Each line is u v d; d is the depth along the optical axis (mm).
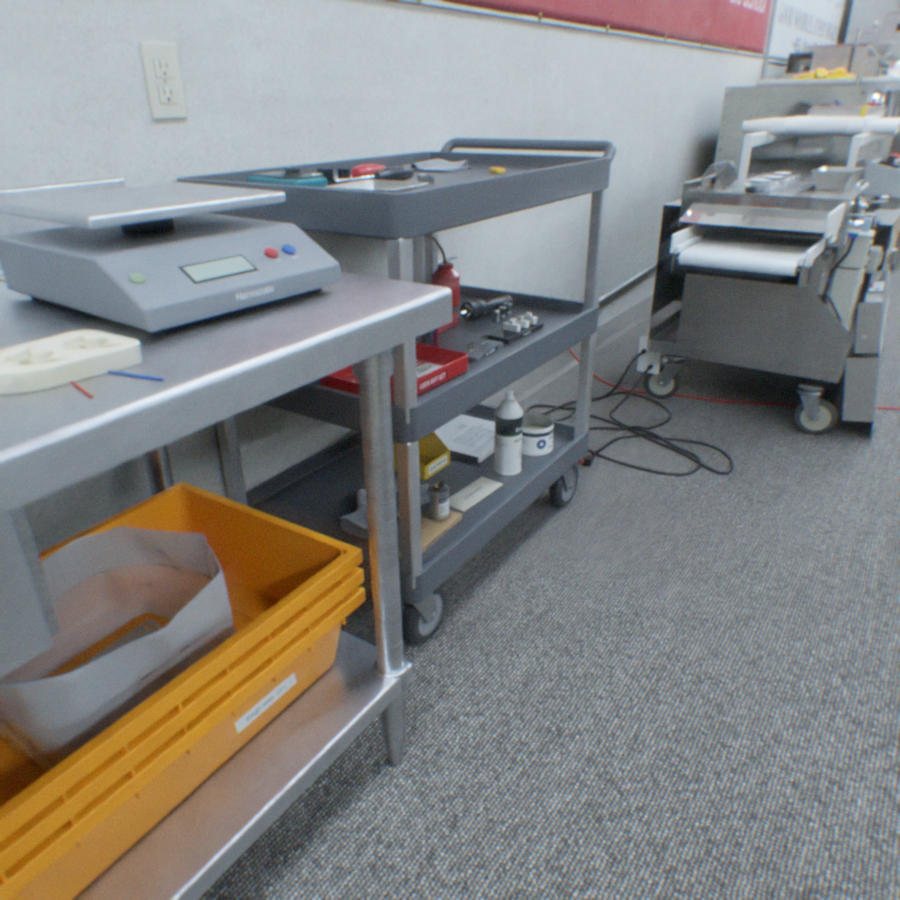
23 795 686
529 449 1790
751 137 2331
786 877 1017
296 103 1463
